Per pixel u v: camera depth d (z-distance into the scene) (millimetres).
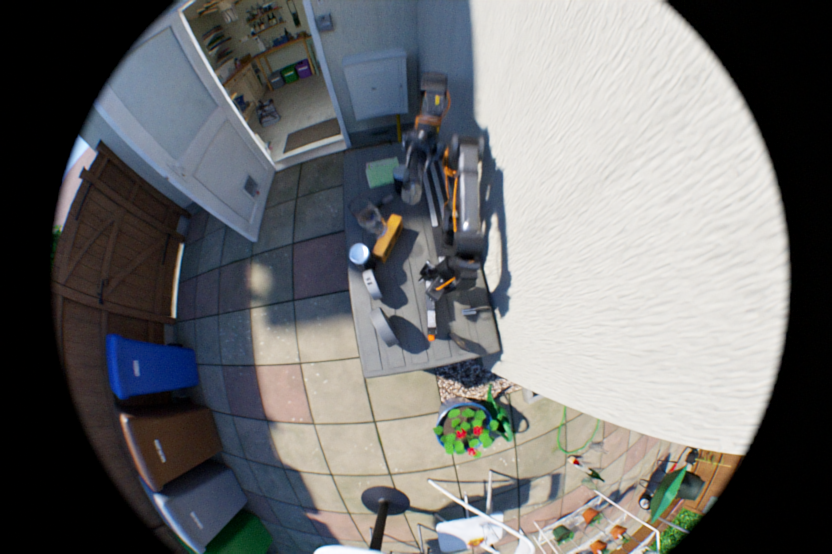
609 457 973
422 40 755
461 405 975
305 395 1192
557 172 335
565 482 957
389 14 603
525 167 437
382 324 648
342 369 1253
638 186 168
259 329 1300
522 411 1179
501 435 1042
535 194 432
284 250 1462
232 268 1421
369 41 792
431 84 422
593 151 228
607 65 109
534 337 552
